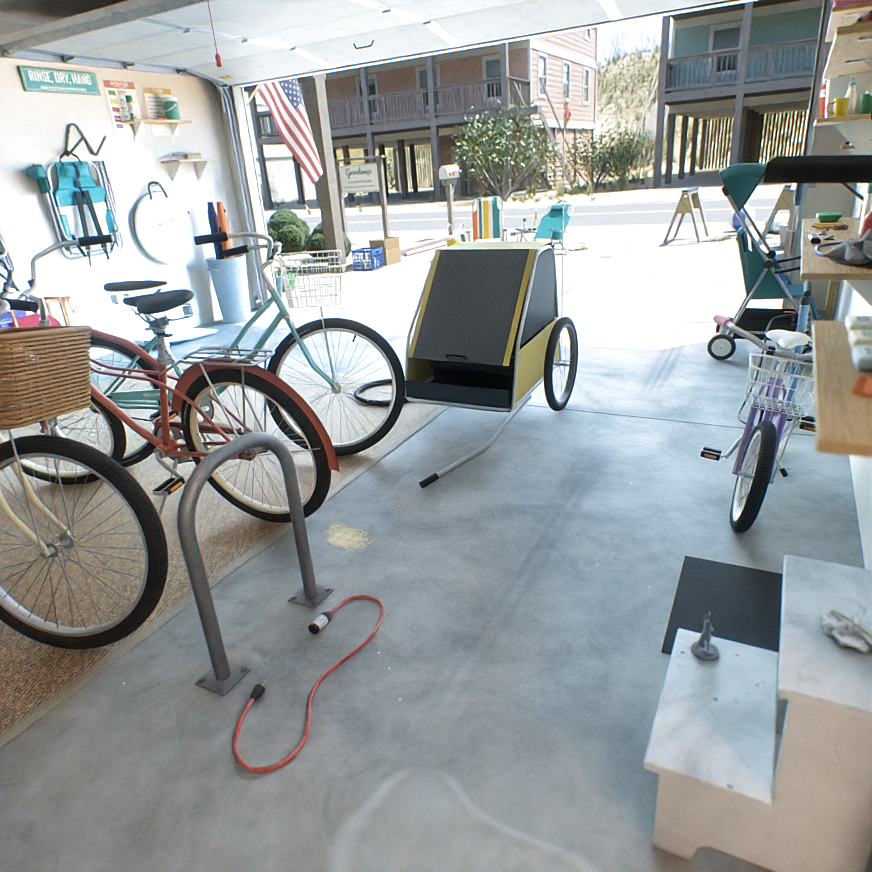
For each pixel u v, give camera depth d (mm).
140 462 3251
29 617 1950
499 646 1839
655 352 4386
